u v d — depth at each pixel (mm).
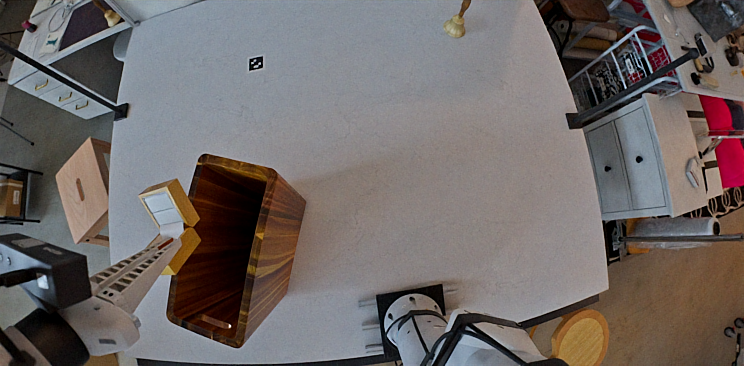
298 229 703
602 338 1042
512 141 794
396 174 762
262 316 483
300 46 812
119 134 745
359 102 789
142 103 764
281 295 636
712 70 776
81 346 126
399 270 725
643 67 951
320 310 700
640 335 1477
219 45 805
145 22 816
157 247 257
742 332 1492
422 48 828
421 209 751
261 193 696
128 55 792
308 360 677
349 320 700
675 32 784
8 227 1364
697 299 1535
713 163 1027
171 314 383
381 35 829
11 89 1556
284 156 757
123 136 745
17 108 1529
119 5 701
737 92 780
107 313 144
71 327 124
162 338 658
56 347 108
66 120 1537
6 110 1520
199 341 666
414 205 752
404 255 731
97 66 1224
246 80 788
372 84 800
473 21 858
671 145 847
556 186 780
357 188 752
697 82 727
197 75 785
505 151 788
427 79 811
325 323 695
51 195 1441
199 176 421
